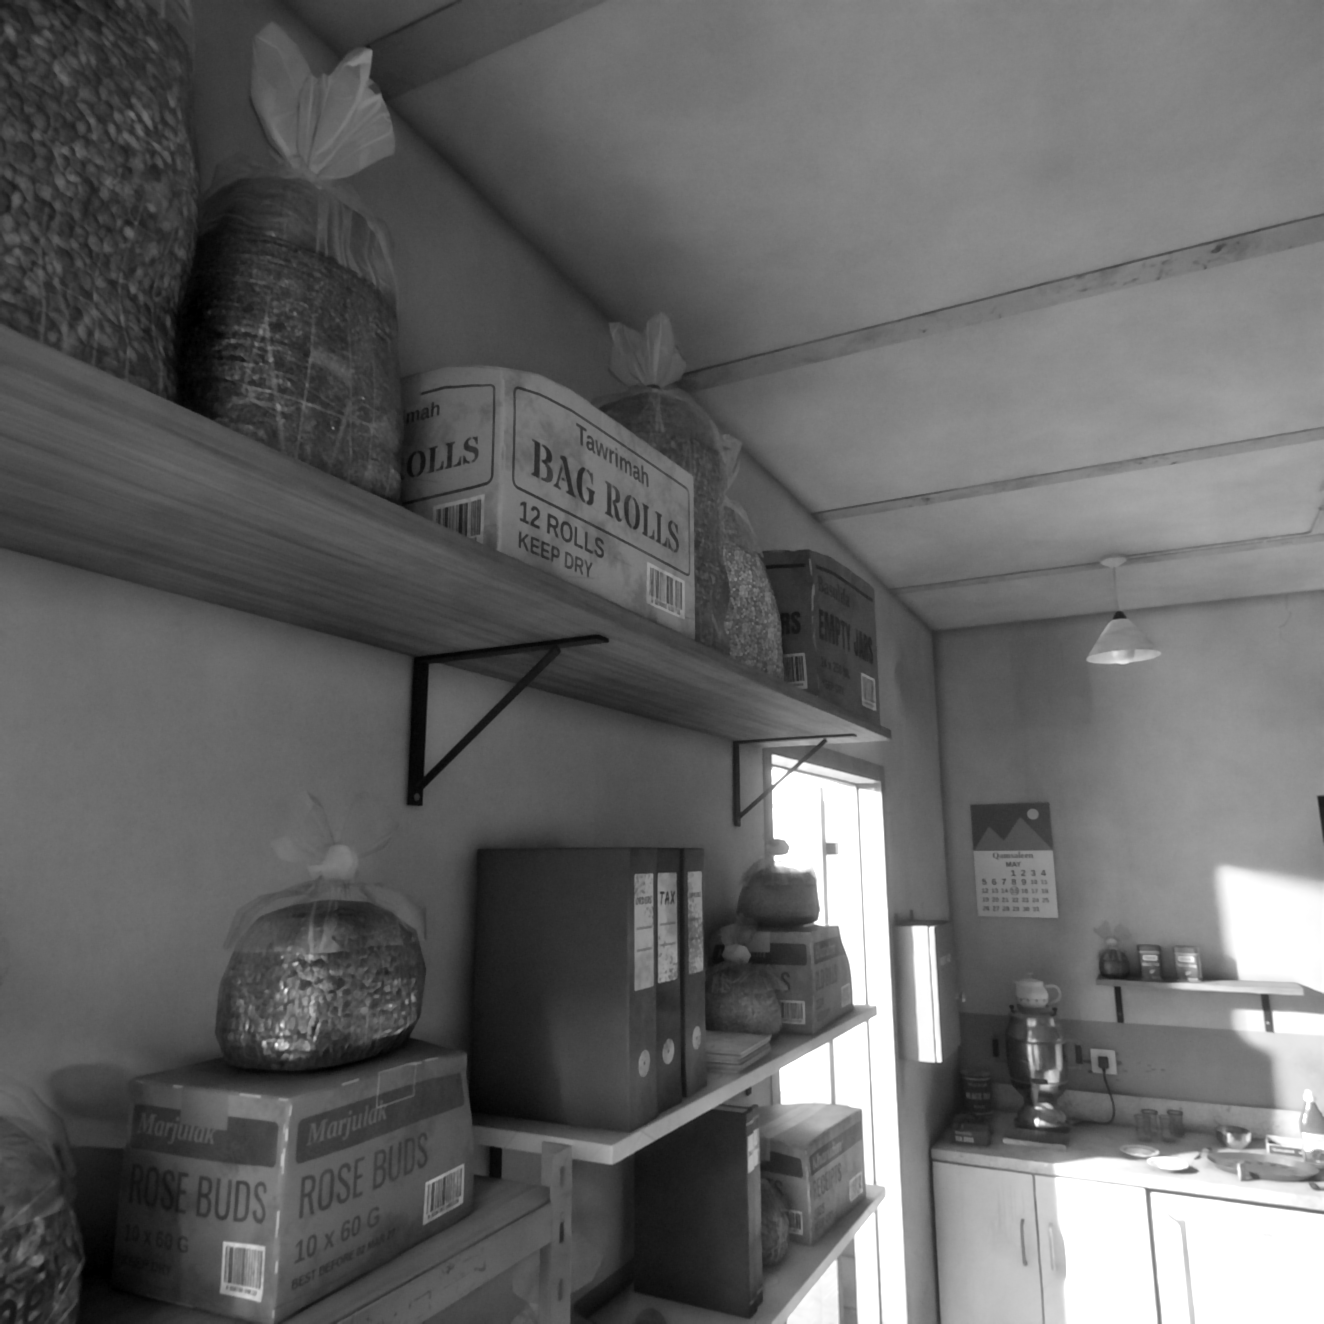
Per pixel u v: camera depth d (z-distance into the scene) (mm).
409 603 923
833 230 1478
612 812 1564
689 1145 1439
